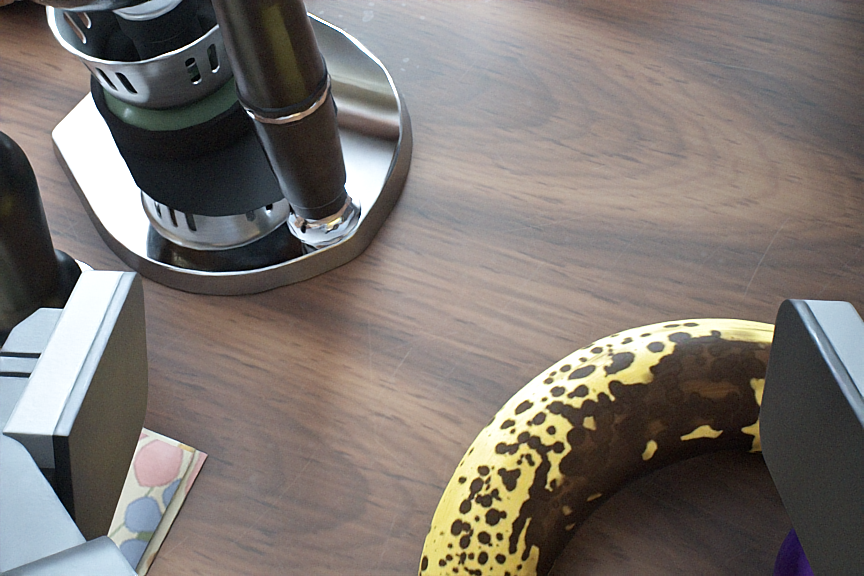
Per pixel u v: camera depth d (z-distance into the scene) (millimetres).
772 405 149
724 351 334
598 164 424
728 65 437
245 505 379
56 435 121
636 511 352
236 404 400
